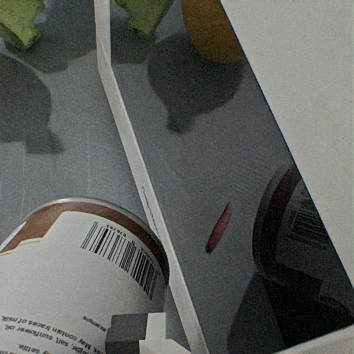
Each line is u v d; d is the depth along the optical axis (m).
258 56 0.112
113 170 0.352
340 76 0.085
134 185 0.351
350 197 0.091
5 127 0.345
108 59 0.310
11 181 0.330
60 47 0.386
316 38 0.089
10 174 0.332
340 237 0.098
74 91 0.372
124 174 0.353
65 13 0.402
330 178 0.096
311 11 0.088
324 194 0.100
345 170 0.090
